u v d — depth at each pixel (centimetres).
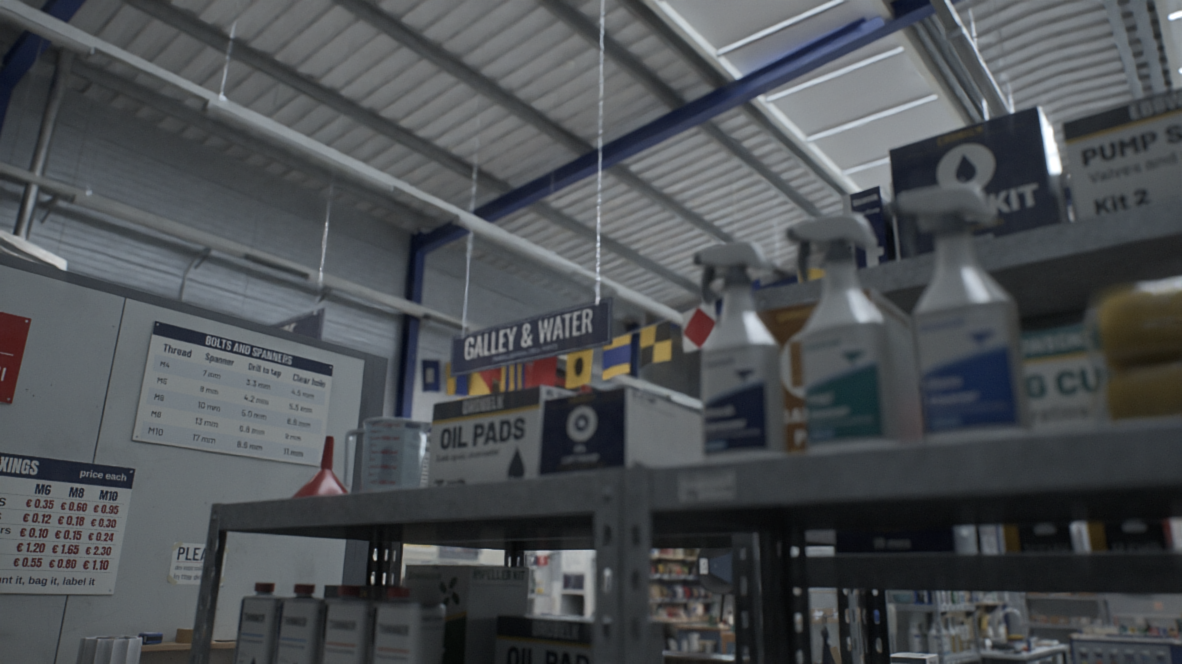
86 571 277.3
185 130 887.1
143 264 838.3
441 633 120.4
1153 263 120.0
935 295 81.5
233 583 316.6
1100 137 111.2
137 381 302.0
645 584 88.2
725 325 96.9
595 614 91.4
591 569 1268.3
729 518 109.4
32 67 779.4
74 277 291.2
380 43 774.6
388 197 1035.8
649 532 89.5
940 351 79.3
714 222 1148.0
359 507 123.9
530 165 994.7
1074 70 860.8
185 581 302.5
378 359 389.5
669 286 1358.9
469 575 136.9
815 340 87.9
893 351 106.2
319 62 795.2
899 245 125.8
